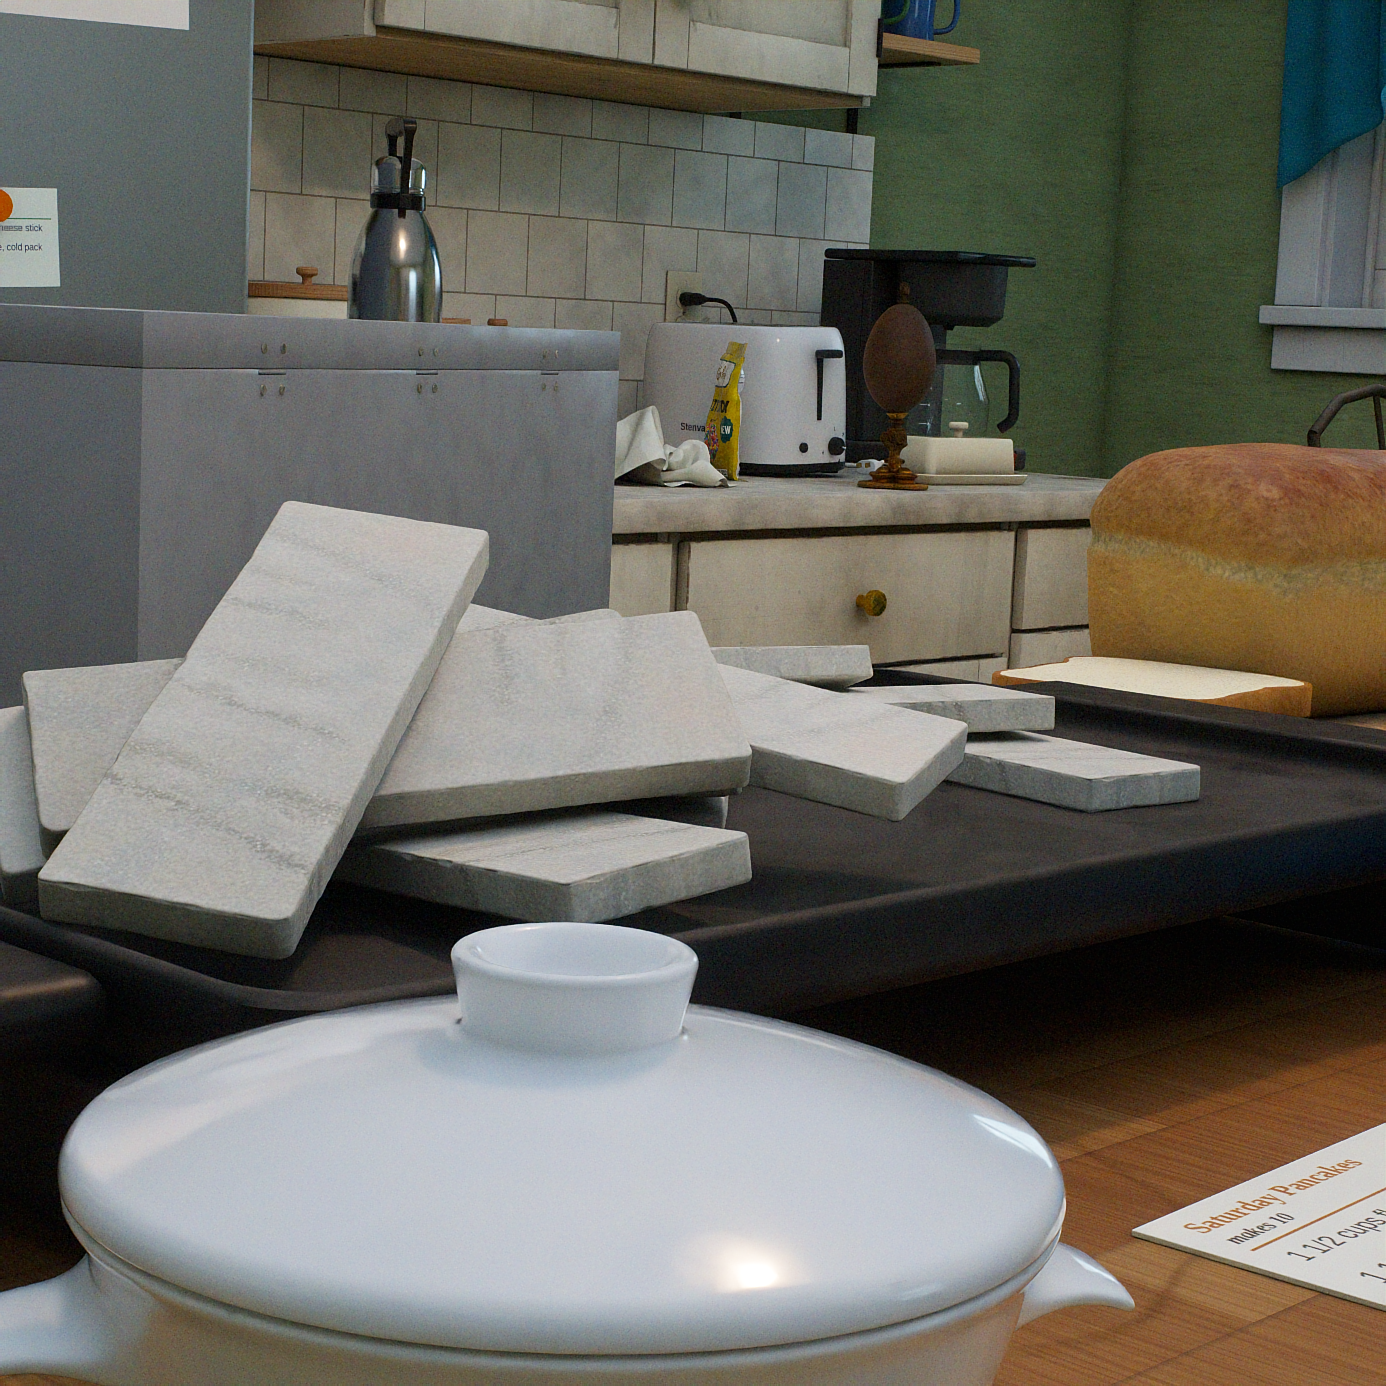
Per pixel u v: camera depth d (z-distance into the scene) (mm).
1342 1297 509
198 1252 318
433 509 1479
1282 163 4153
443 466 1486
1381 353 4124
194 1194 329
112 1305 341
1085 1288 385
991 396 4285
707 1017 388
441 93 3378
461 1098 344
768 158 3828
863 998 725
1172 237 4396
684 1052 364
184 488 1217
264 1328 312
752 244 3827
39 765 548
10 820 549
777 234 3862
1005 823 713
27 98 2045
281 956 492
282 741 535
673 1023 363
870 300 3721
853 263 3737
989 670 3339
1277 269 4238
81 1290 353
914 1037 687
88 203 2096
